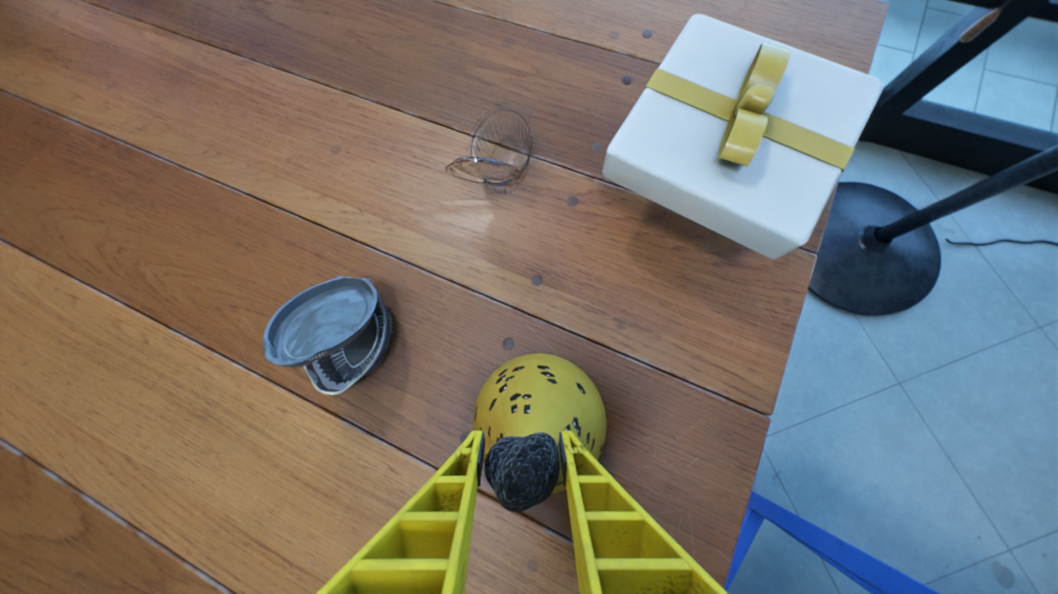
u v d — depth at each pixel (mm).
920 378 967
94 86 444
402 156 385
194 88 431
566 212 354
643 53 393
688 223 341
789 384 988
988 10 784
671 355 313
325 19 443
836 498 915
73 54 461
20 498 327
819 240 328
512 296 337
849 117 247
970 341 980
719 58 267
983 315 993
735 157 230
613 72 391
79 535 315
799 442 952
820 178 238
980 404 941
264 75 428
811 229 230
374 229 366
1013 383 947
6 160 426
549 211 356
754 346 310
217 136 411
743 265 327
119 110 432
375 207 372
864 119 245
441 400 319
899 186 1101
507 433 177
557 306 332
